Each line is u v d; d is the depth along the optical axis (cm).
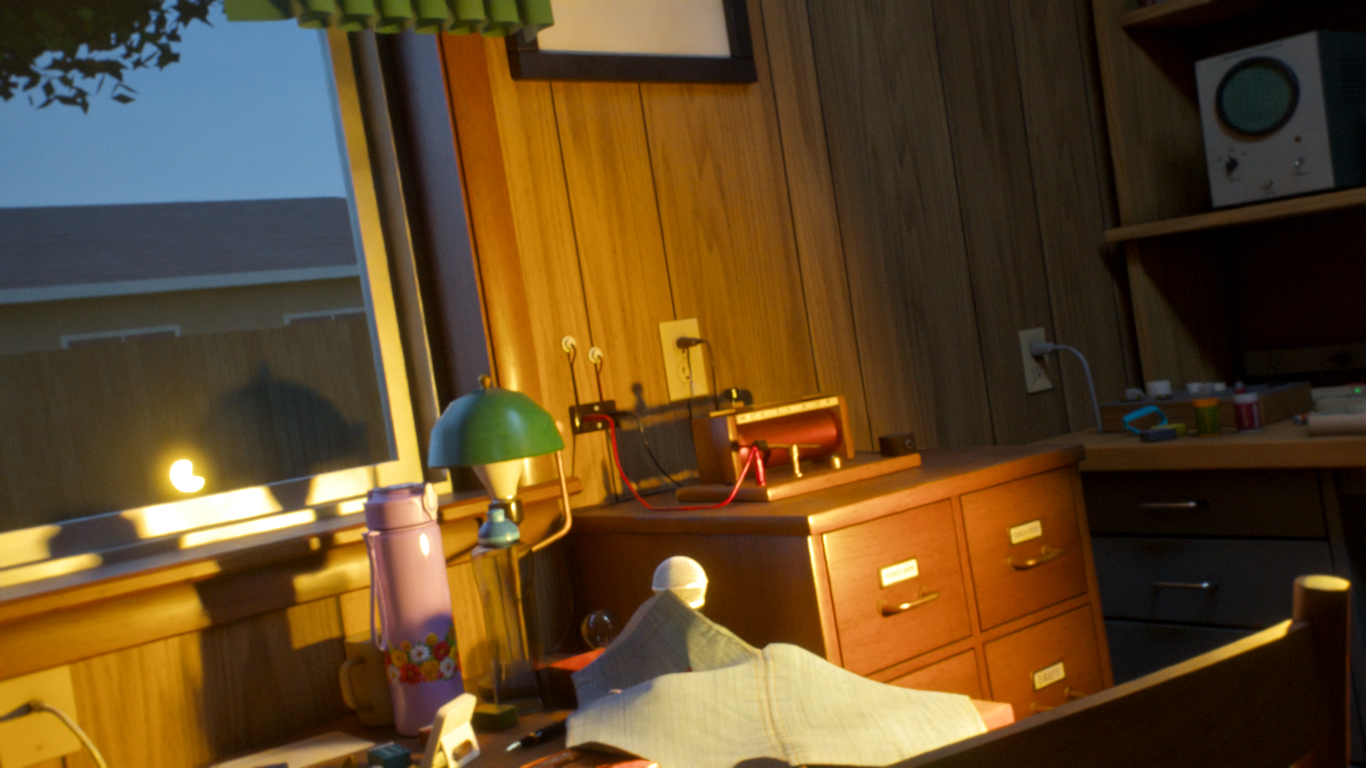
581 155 197.5
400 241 192.1
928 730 130.3
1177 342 279.7
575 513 188.6
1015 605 181.6
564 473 173.7
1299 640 79.2
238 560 158.2
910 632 168.5
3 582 156.3
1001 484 181.9
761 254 218.6
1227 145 255.4
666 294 205.6
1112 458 233.8
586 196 197.6
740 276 215.4
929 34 248.5
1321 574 218.5
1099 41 273.0
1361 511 219.6
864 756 124.6
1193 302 284.4
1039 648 184.0
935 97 248.4
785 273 221.6
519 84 191.7
